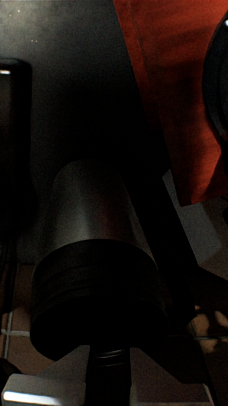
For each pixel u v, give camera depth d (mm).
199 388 91
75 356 115
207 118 166
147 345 208
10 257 382
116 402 269
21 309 332
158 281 203
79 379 100
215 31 138
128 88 277
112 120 293
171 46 142
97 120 292
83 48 252
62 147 304
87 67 262
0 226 307
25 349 294
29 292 352
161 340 198
